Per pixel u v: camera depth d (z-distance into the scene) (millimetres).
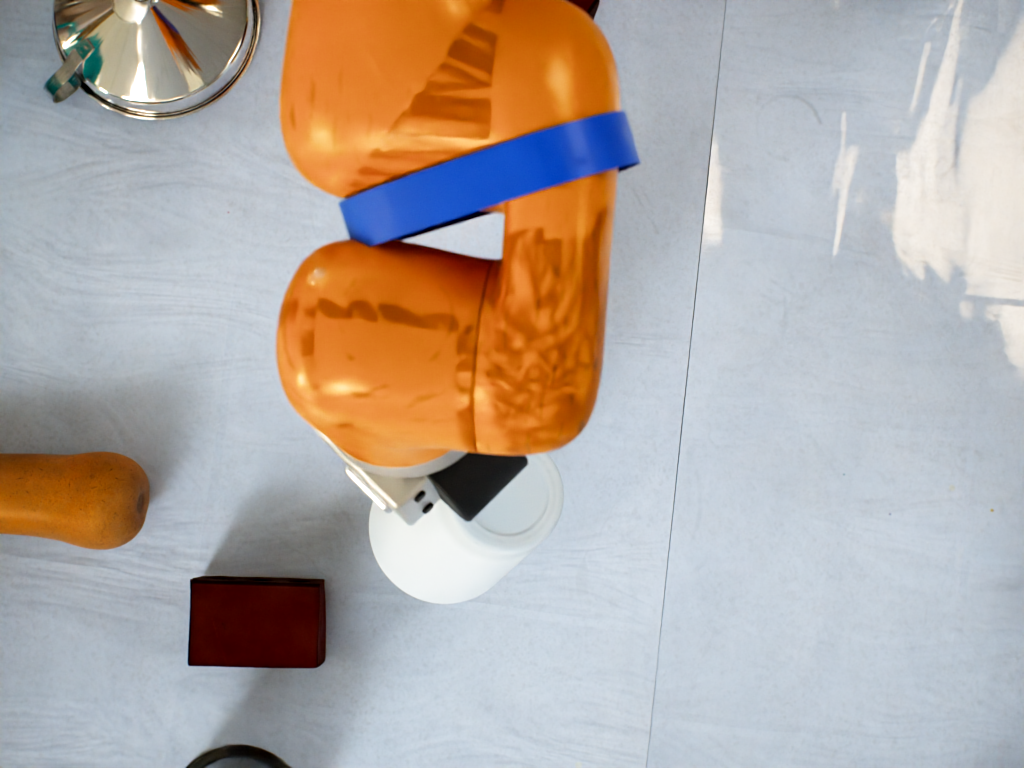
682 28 955
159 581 902
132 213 922
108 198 922
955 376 947
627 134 536
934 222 955
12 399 907
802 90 957
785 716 920
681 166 947
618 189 943
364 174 533
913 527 936
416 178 526
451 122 515
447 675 909
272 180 929
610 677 915
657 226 943
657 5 956
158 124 928
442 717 906
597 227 529
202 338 918
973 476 941
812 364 941
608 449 928
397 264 539
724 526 928
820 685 923
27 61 926
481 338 531
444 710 907
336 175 538
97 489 848
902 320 948
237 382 917
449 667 909
